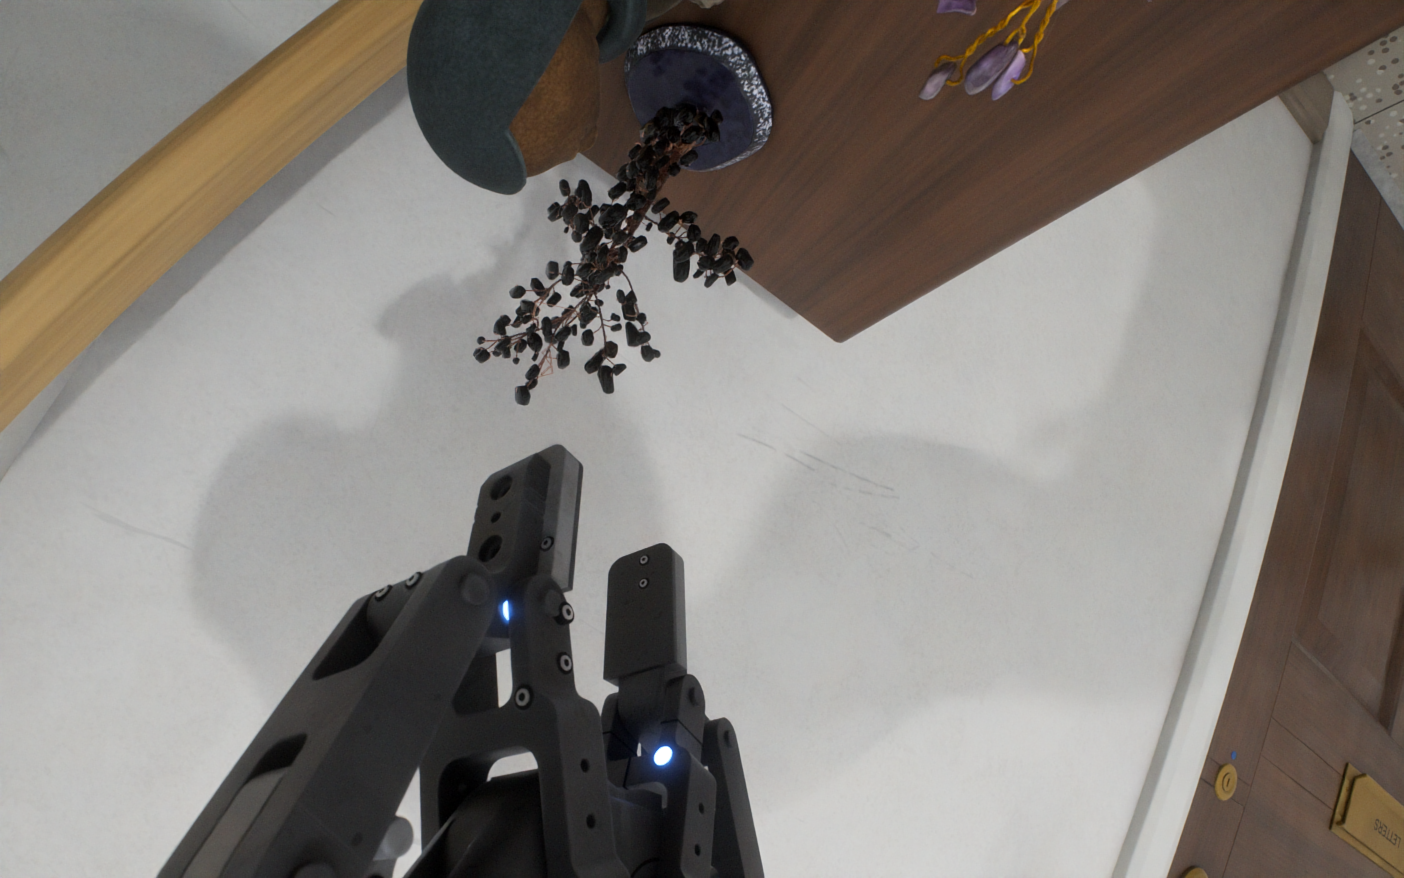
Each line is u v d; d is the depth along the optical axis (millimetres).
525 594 112
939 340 492
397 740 80
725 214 323
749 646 427
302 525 336
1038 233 536
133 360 310
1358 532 739
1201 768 581
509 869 91
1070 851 530
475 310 371
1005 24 106
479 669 123
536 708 104
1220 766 613
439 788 111
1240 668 628
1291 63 155
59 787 292
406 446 356
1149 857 542
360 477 347
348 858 69
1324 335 715
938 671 482
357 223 349
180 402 317
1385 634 762
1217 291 630
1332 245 710
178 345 317
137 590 308
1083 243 557
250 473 328
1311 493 689
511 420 377
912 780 471
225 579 323
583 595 389
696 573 415
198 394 320
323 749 72
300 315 338
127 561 307
